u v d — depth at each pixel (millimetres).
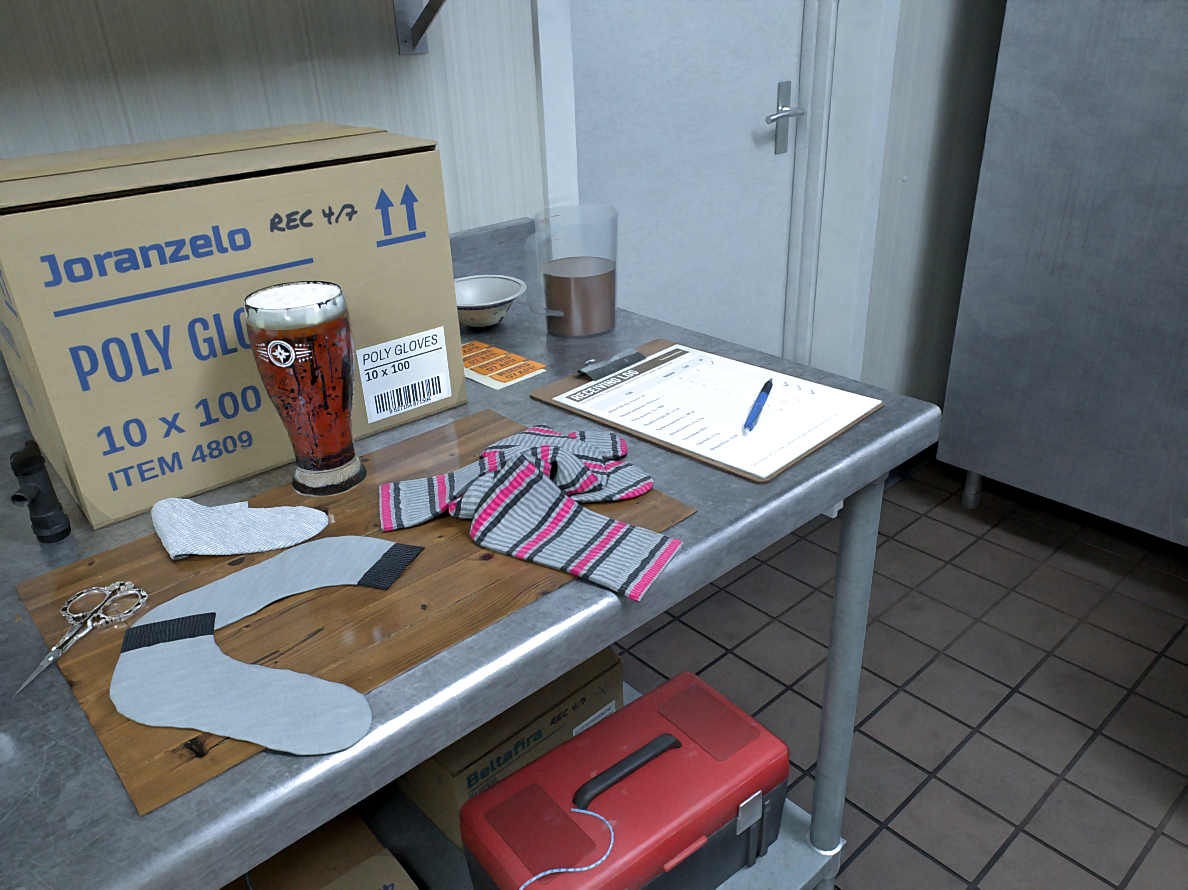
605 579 677
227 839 498
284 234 802
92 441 755
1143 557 2177
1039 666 1849
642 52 1663
